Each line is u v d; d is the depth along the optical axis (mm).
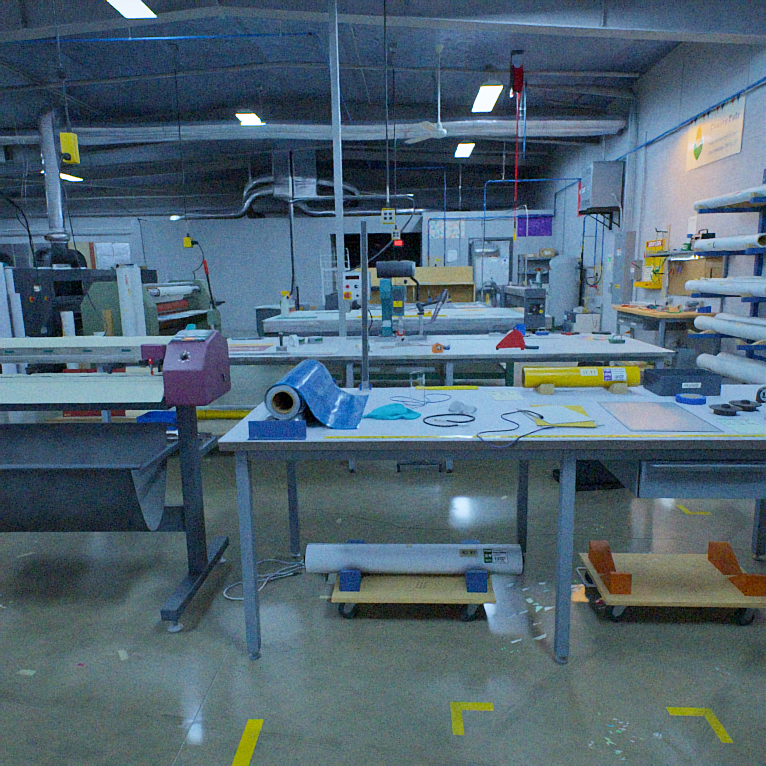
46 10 5765
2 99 9426
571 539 2064
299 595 2636
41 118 9187
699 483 2008
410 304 10438
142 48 7848
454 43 7718
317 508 3601
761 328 5099
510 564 2465
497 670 2124
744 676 2082
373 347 4168
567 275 11310
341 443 1997
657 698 1980
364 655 2218
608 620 2414
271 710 1952
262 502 3713
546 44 7629
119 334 6201
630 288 9055
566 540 2065
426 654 2218
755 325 5219
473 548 2504
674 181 7616
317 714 1930
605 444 1958
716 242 5455
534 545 3072
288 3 5656
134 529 2304
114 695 2040
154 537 3250
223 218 14900
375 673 2119
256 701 1994
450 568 2481
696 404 2404
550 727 1861
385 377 6724
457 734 1837
